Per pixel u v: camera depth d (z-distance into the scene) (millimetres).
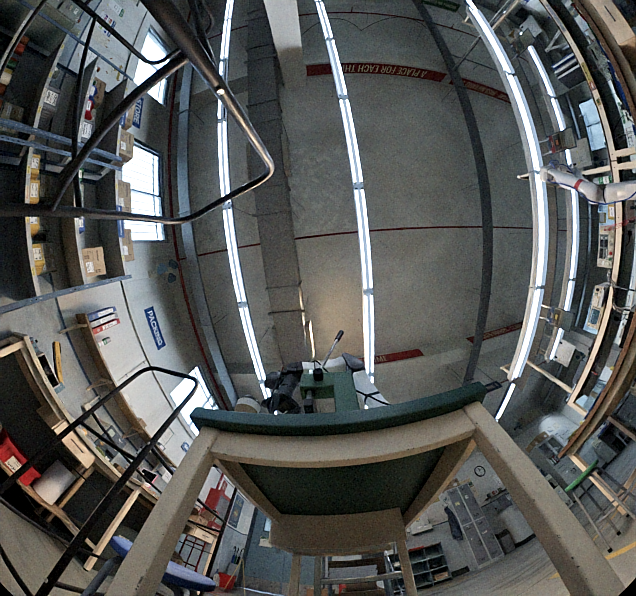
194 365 2679
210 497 1807
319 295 2971
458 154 2328
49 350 649
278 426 261
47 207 156
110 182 1125
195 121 2324
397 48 1834
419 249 2748
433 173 2452
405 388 3364
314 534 320
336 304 2995
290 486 322
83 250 895
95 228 1192
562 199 2220
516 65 938
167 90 1791
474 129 1802
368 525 331
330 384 507
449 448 263
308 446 242
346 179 2557
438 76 1802
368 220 2686
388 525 316
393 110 2228
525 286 2782
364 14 1588
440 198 2540
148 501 834
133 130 1418
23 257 462
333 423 258
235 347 3253
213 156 2498
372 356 2313
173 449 1684
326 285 2931
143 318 1834
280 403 538
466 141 2248
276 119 1766
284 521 367
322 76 2096
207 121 2334
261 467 301
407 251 2765
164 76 128
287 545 282
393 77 2041
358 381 603
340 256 2824
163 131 1965
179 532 94
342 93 1619
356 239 2757
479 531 1118
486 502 1718
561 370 2572
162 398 1841
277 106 1732
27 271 484
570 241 1048
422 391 3385
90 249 962
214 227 2774
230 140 2433
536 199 990
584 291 2232
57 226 768
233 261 2132
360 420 256
